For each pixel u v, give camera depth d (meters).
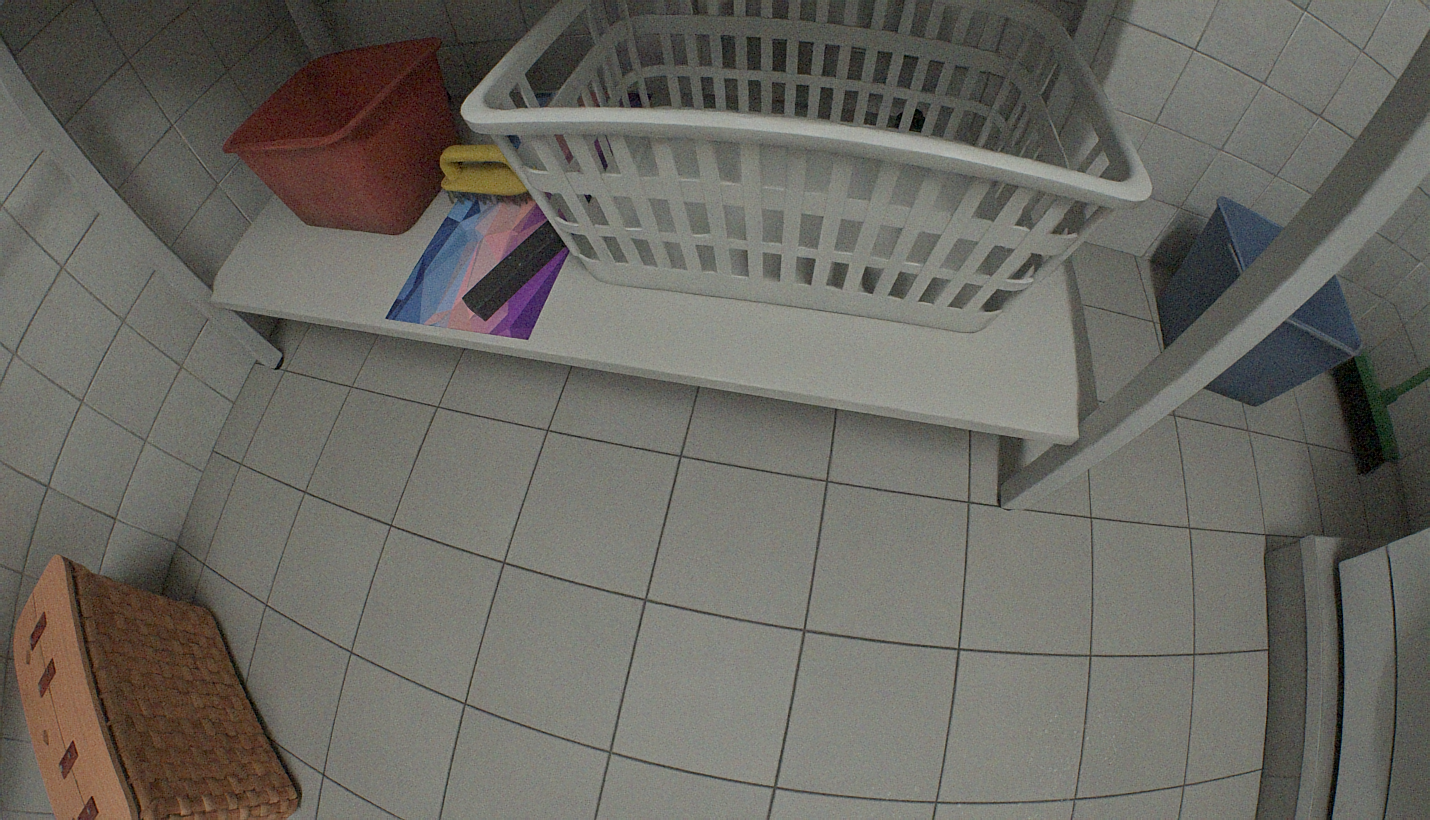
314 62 0.604
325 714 0.546
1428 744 0.188
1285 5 0.386
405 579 0.649
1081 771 0.506
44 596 0.291
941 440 0.739
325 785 0.494
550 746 0.552
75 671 0.259
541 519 0.694
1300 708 0.426
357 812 0.482
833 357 0.549
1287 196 0.646
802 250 0.477
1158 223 0.826
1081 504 0.683
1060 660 0.582
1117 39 0.565
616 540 0.681
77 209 0.386
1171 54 0.547
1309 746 0.376
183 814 0.272
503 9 0.720
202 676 0.468
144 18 0.381
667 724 0.570
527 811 0.509
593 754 0.550
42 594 0.291
